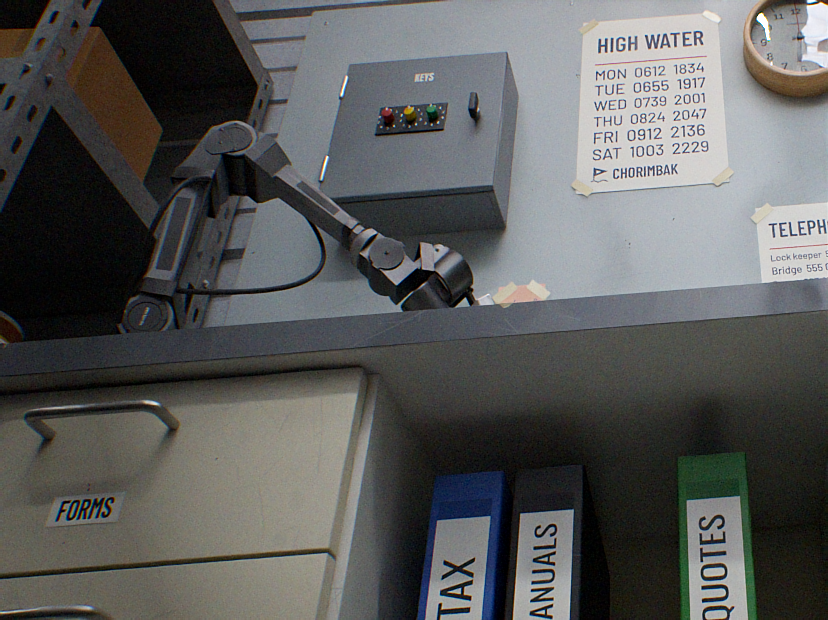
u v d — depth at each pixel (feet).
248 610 2.431
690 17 5.947
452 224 5.020
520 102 5.601
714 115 5.466
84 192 4.427
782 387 3.105
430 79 5.257
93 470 2.672
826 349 2.939
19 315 4.924
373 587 2.732
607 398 3.090
